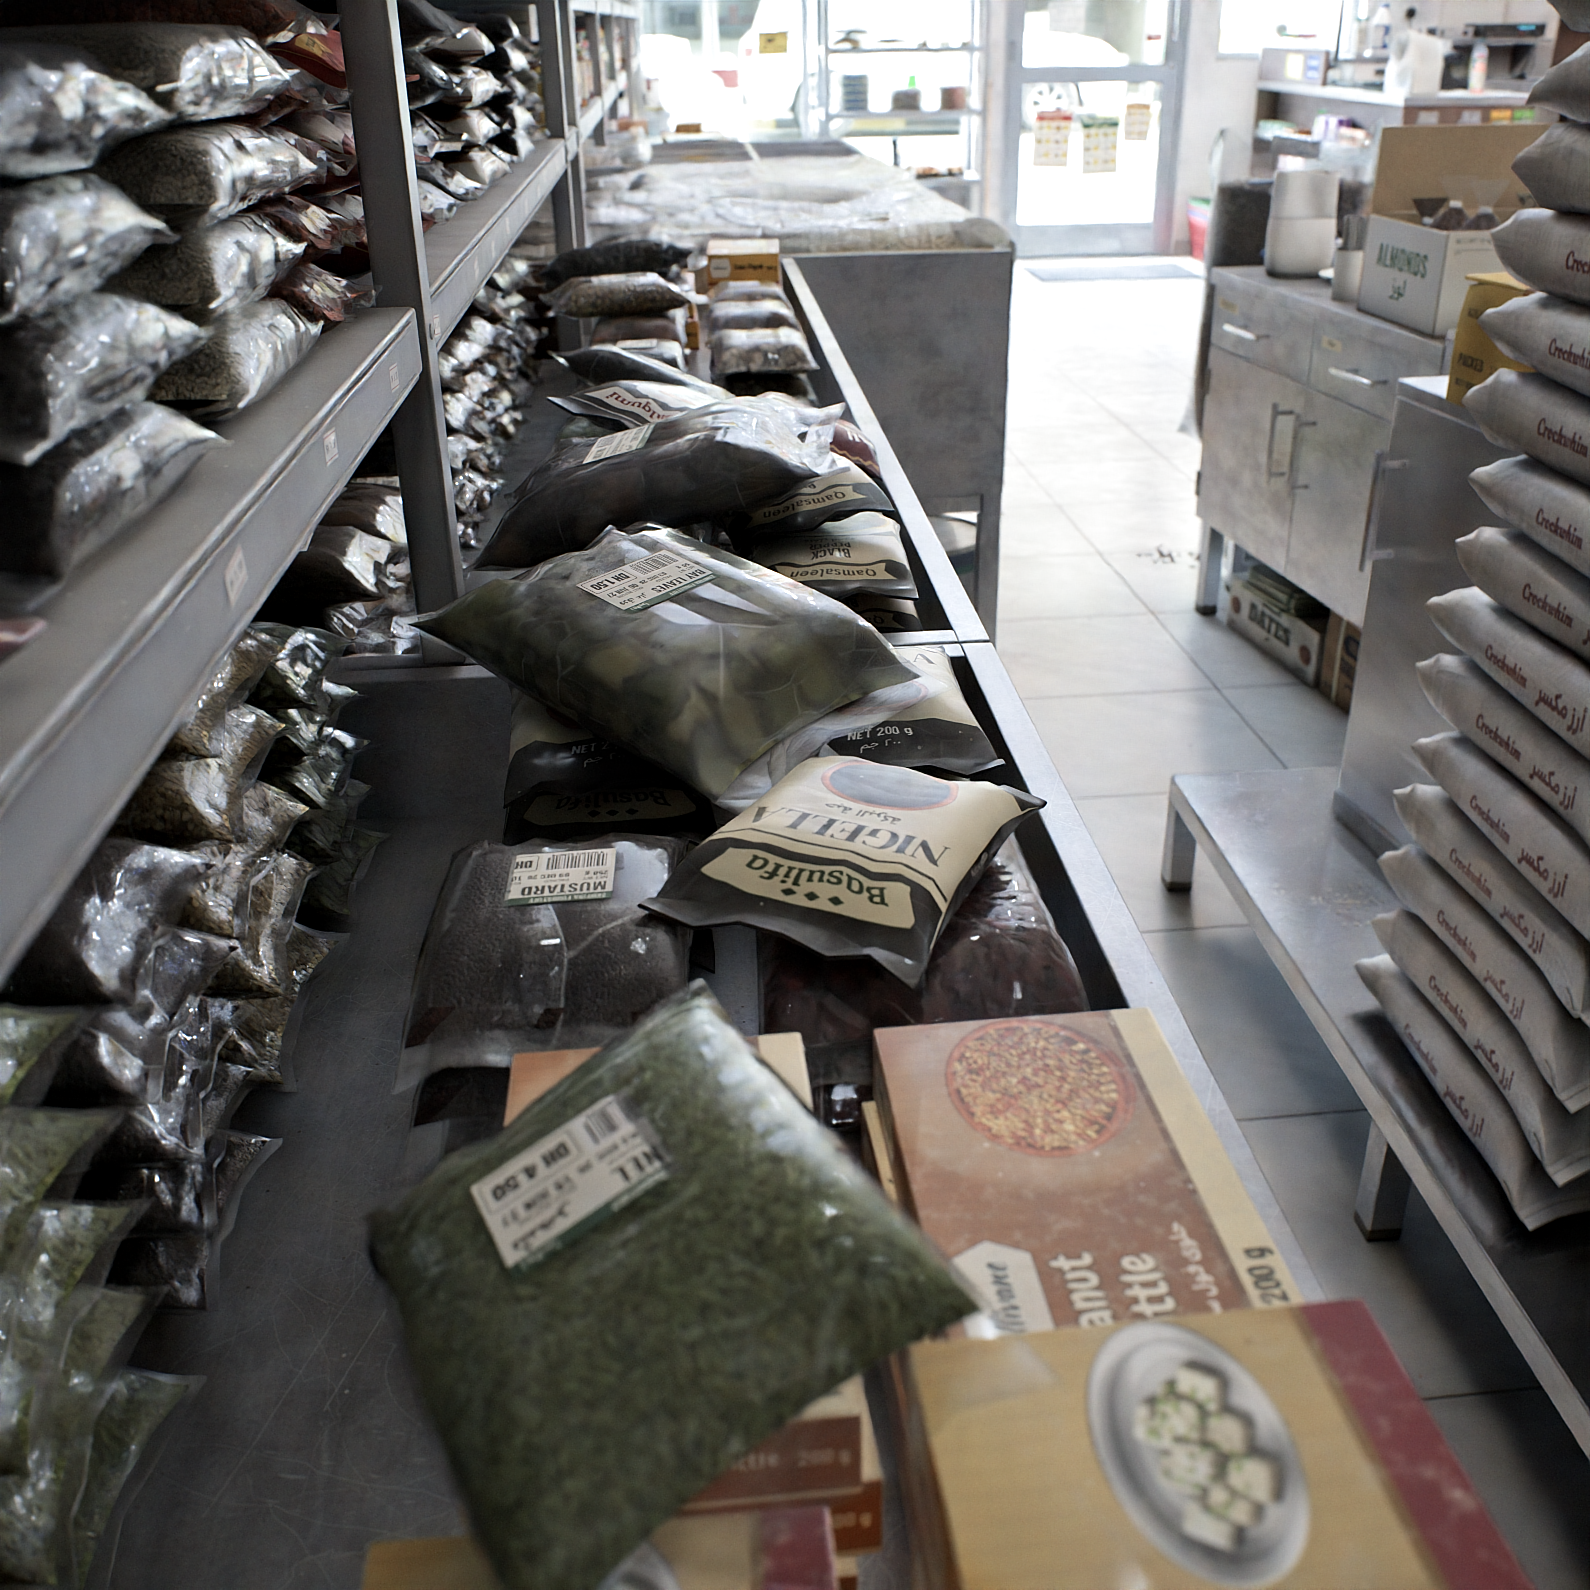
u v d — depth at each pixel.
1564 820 1.464
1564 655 1.440
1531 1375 1.574
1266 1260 0.415
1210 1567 0.288
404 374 0.803
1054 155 8.574
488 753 0.950
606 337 1.723
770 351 1.740
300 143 0.762
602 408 1.168
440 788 0.957
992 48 8.263
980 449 2.696
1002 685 0.901
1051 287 7.850
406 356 0.811
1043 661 3.332
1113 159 8.607
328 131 0.885
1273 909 2.044
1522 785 1.532
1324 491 2.924
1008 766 0.828
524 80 1.901
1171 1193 0.439
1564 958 1.423
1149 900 2.433
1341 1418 0.318
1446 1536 0.293
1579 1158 1.440
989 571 2.796
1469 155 2.686
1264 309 3.080
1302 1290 0.473
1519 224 1.455
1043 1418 0.320
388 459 1.365
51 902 0.336
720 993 0.786
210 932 0.657
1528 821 1.484
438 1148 0.681
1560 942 1.436
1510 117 6.791
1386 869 1.768
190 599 0.446
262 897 0.754
